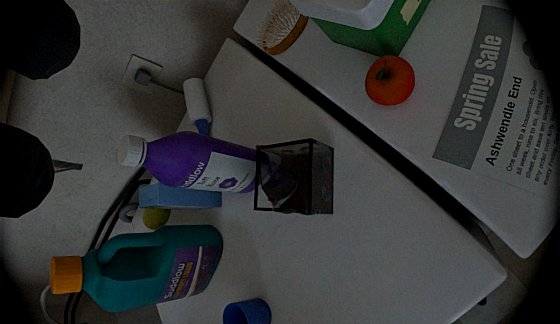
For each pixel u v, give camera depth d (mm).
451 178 276
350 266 340
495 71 254
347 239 348
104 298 374
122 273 382
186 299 576
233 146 394
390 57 287
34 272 832
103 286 366
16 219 667
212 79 625
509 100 243
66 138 624
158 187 435
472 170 262
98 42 528
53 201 713
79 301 1097
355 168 355
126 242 385
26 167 53
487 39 261
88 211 813
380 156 342
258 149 374
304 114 425
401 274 297
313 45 432
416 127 309
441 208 286
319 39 426
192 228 489
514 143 237
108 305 381
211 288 522
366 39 312
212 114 603
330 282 355
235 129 539
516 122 237
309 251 384
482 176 255
